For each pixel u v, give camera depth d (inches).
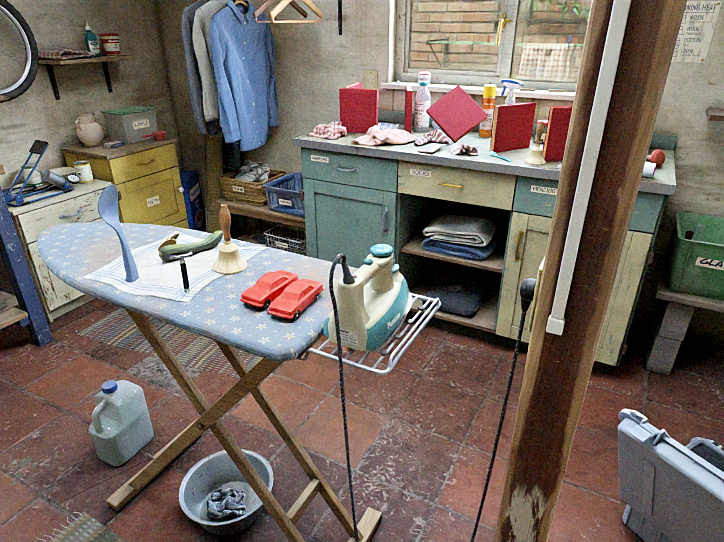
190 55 101.57
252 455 66.78
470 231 90.65
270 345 36.77
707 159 85.13
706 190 87.00
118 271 47.42
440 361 91.58
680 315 82.75
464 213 109.34
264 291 41.56
